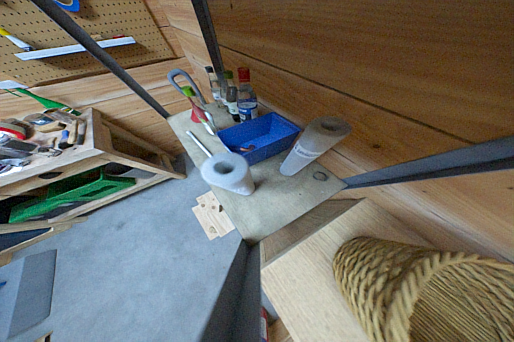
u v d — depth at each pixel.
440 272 0.221
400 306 0.121
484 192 0.160
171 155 1.470
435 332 0.199
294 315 0.218
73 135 0.568
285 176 0.374
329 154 0.340
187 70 0.842
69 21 0.273
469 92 0.123
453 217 0.206
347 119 0.238
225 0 0.279
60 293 0.895
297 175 0.374
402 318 0.117
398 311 0.121
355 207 0.315
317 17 0.176
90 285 0.913
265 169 0.391
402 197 0.254
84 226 1.145
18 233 0.897
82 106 0.750
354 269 0.194
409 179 0.199
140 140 1.070
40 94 0.634
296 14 0.193
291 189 0.350
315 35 0.191
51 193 0.832
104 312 0.833
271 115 0.379
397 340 0.111
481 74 0.113
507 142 0.123
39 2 0.243
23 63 0.527
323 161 0.382
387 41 0.142
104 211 1.215
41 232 0.995
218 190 0.358
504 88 0.110
